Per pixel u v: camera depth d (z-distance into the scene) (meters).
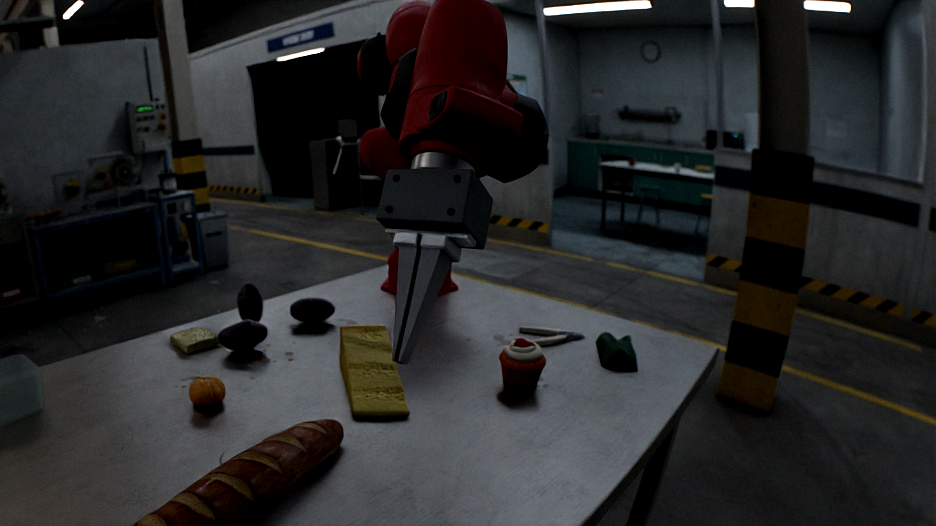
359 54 0.850
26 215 4.558
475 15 0.407
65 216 4.320
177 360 1.039
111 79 4.593
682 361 0.738
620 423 0.626
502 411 0.717
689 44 5.243
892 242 1.787
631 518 0.915
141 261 4.954
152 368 1.018
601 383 0.732
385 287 1.273
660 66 5.778
